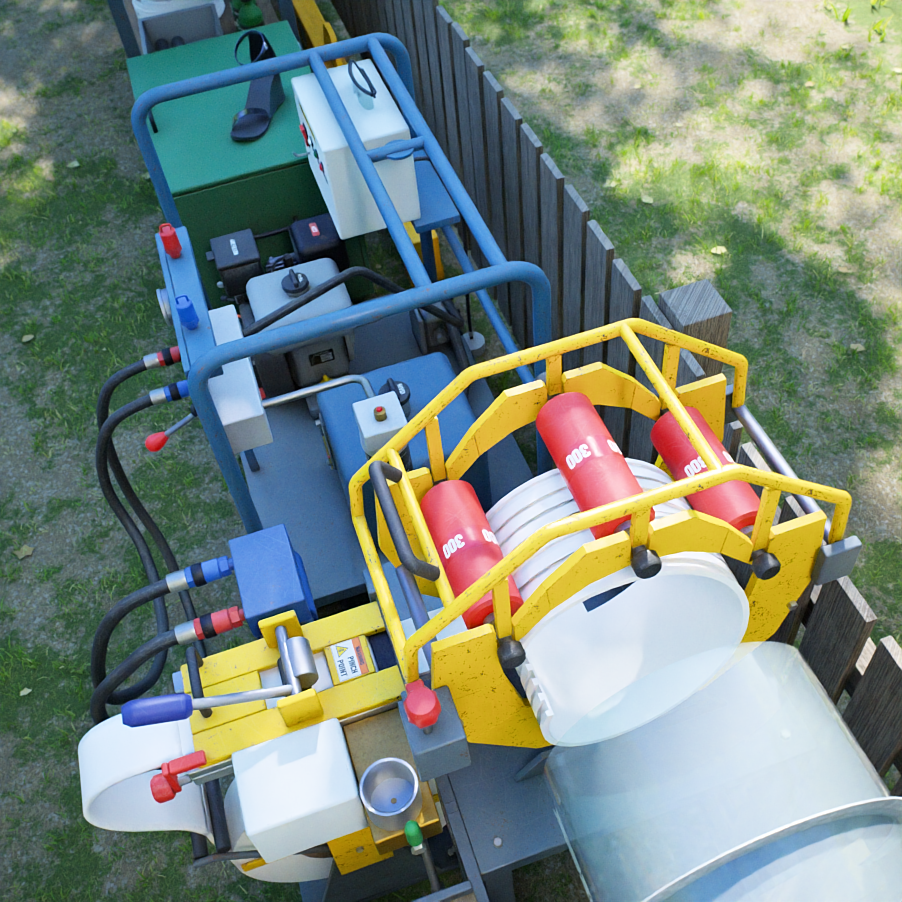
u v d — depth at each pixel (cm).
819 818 85.2
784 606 123.2
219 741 124.9
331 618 135.0
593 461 106.0
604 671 127.8
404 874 172.9
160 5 328.7
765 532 108.1
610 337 111.6
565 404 111.5
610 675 127.4
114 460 201.3
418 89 281.6
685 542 103.9
